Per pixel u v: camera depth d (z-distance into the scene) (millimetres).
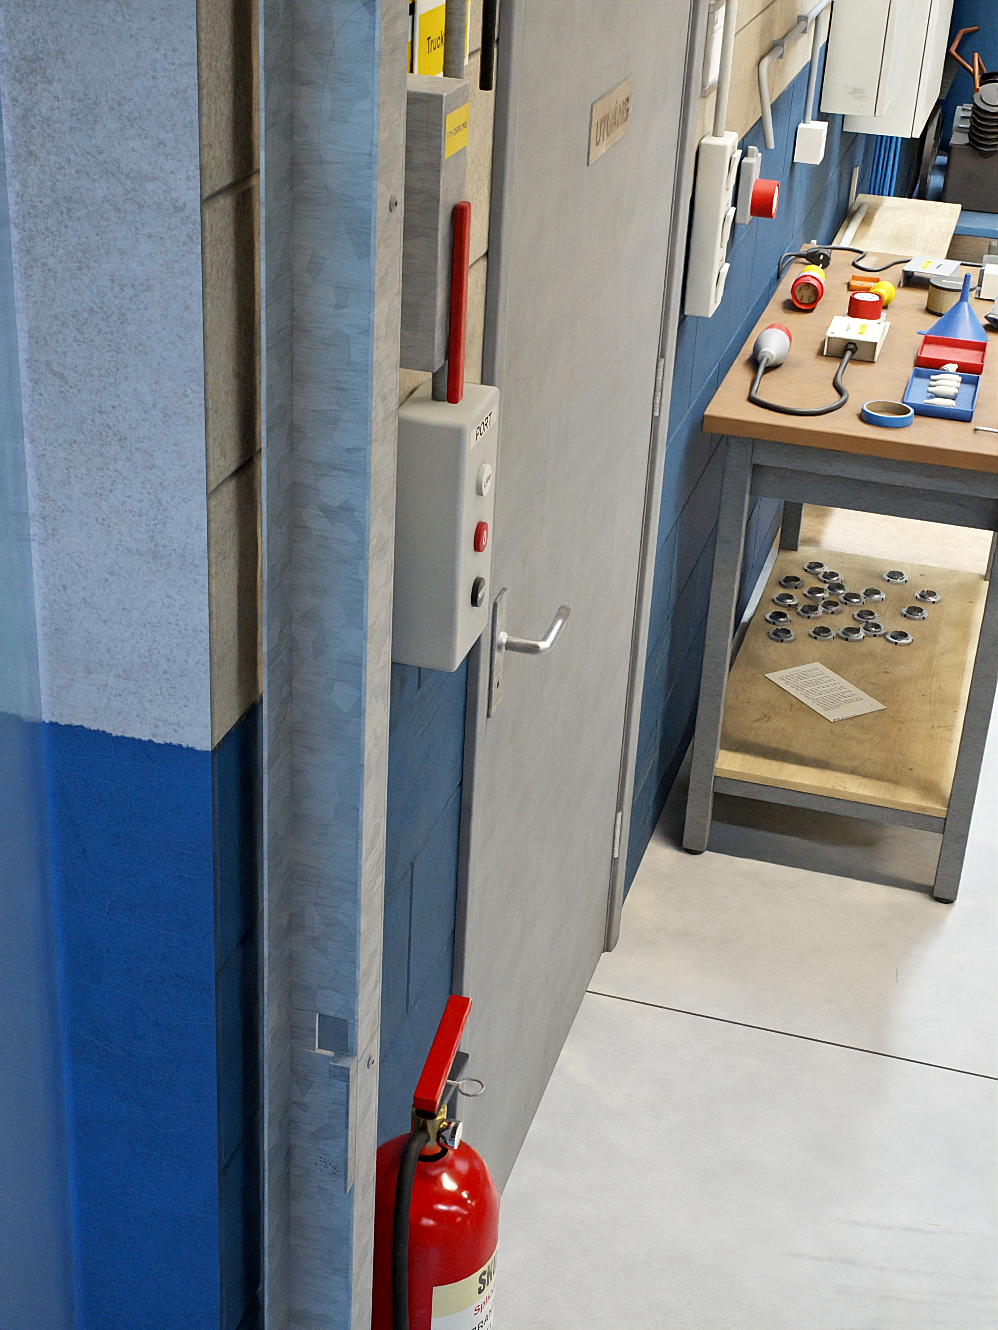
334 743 1495
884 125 4938
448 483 1692
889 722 3861
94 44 1222
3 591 1420
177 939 1516
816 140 4081
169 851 1481
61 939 1549
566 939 3060
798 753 3731
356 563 1422
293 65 1275
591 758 2999
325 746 1498
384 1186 1854
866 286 4030
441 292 1419
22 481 1361
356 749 1492
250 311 1352
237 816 1500
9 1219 1551
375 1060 1613
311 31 1262
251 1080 1645
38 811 1474
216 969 1520
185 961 1524
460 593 1742
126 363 1312
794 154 4144
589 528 2670
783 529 4579
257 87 1298
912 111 4906
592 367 2506
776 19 3548
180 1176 1625
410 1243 1835
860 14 4301
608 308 2540
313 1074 1644
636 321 2744
